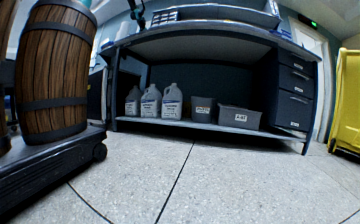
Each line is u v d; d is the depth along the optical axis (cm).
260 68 82.6
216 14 86.4
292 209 19.8
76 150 25.0
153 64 123.4
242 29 45.6
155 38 60.7
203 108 79.9
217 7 72.7
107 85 76.3
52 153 14.9
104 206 19.9
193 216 23.9
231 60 103.9
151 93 84.2
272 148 77.2
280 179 37.2
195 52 96.3
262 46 57.7
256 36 47.8
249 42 58.7
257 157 61.2
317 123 114.6
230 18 89.0
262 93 83.6
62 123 21.0
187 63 122.5
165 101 82.1
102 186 27.0
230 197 31.1
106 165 39.2
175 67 126.3
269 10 56.8
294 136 68.8
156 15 85.5
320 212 13.0
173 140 82.7
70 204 14.1
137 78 119.6
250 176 42.4
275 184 34.5
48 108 14.6
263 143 89.6
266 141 96.4
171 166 48.6
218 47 79.2
